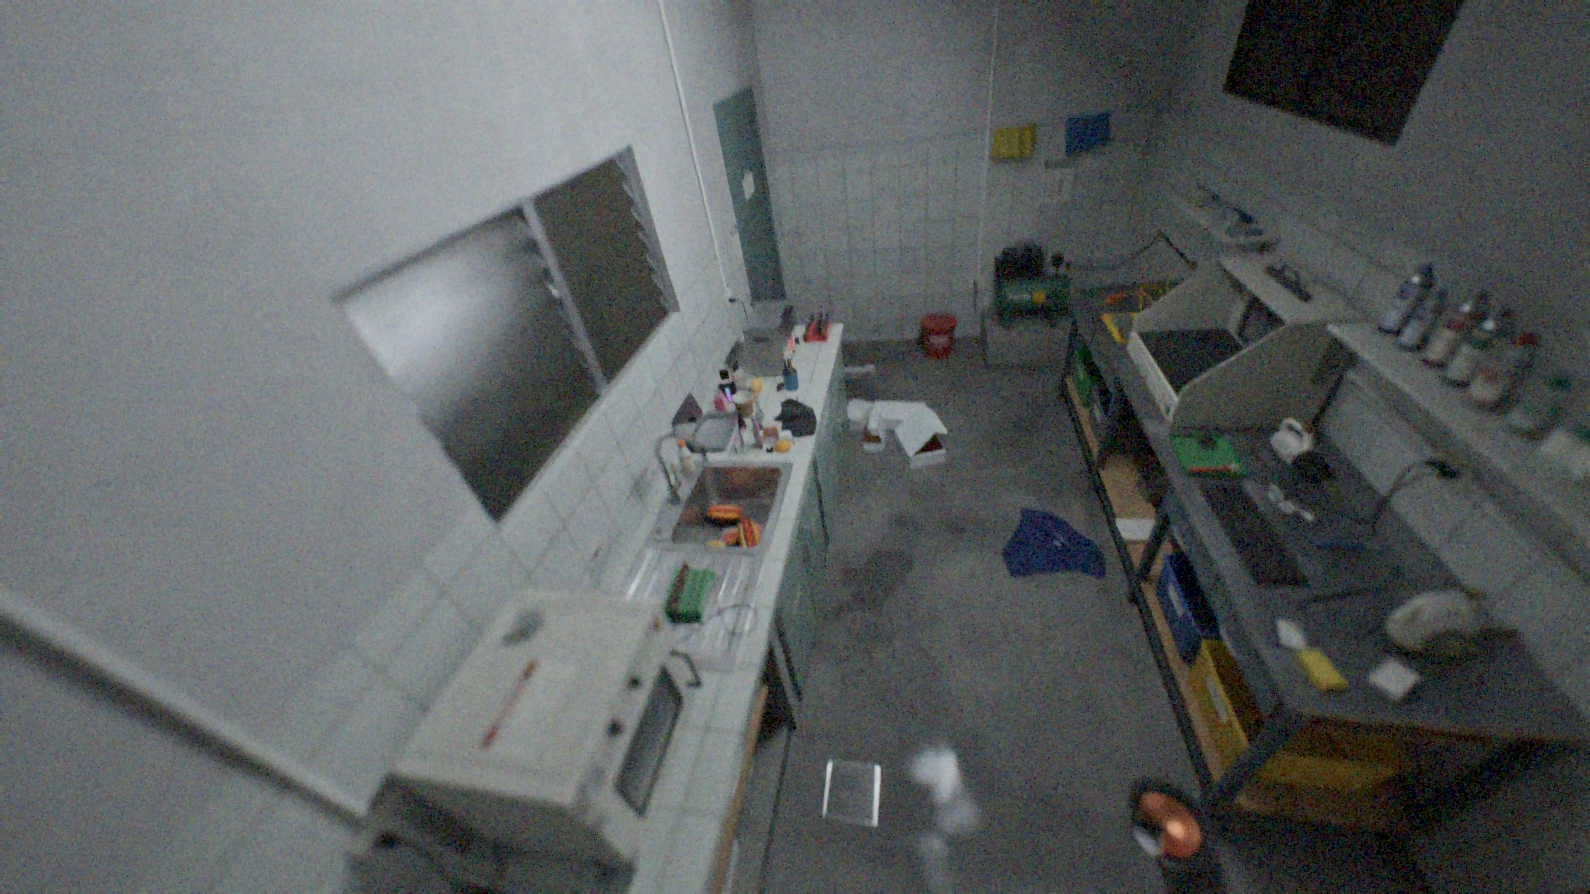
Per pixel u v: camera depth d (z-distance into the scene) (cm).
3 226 66.0
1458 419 137.1
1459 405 140.8
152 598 79.0
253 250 90.7
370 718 110.2
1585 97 127.0
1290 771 169.5
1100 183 375.3
